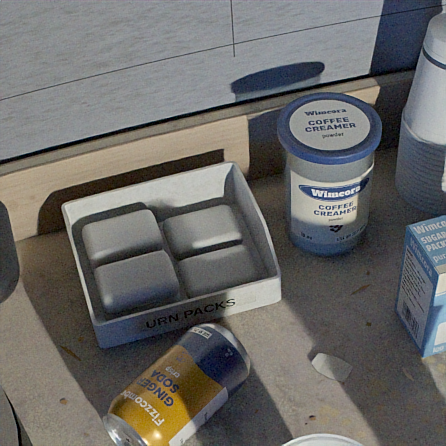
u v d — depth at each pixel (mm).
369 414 764
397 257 863
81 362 818
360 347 805
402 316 809
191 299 804
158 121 876
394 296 835
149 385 717
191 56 824
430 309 740
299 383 787
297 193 817
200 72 842
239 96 878
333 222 830
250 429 764
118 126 867
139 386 720
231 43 824
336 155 760
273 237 889
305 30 833
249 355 808
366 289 843
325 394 779
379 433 752
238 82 864
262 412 773
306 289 848
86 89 822
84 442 769
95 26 770
